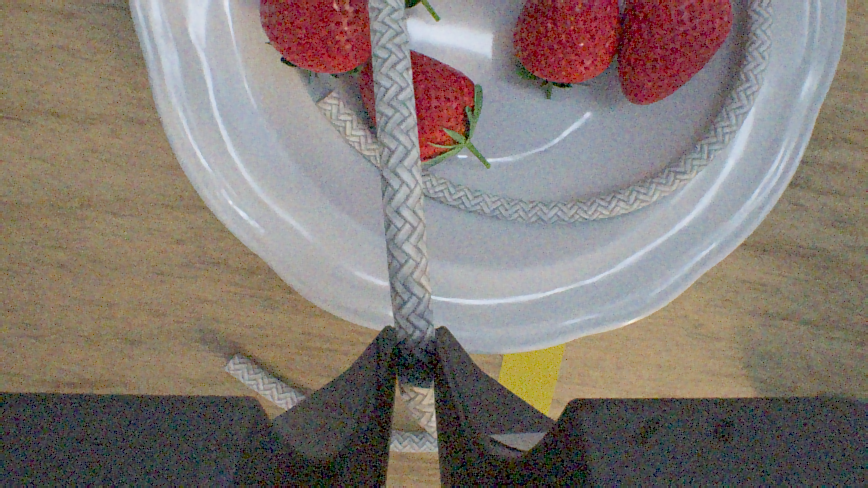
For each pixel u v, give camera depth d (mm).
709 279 276
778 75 214
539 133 240
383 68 132
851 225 280
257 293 250
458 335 215
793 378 296
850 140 270
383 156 126
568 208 223
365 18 171
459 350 121
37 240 233
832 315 290
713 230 220
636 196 218
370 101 206
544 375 276
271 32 174
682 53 195
